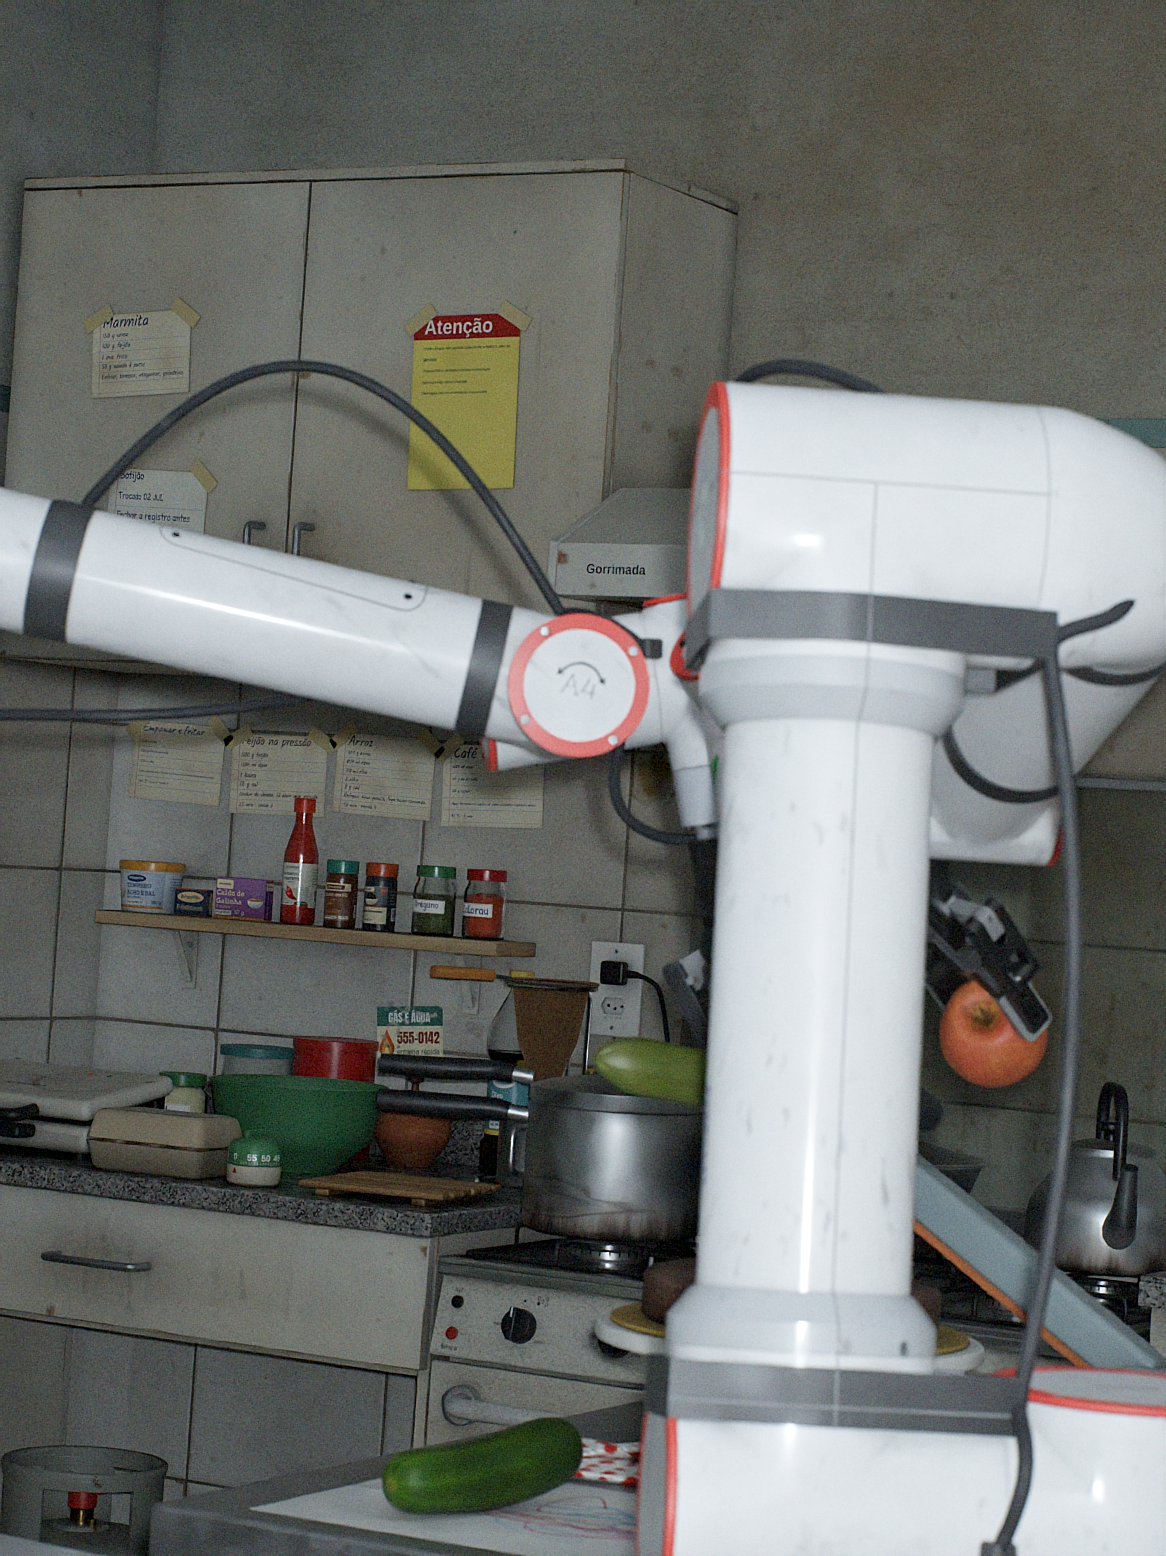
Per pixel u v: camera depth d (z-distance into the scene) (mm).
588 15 4781
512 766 2202
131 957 5055
